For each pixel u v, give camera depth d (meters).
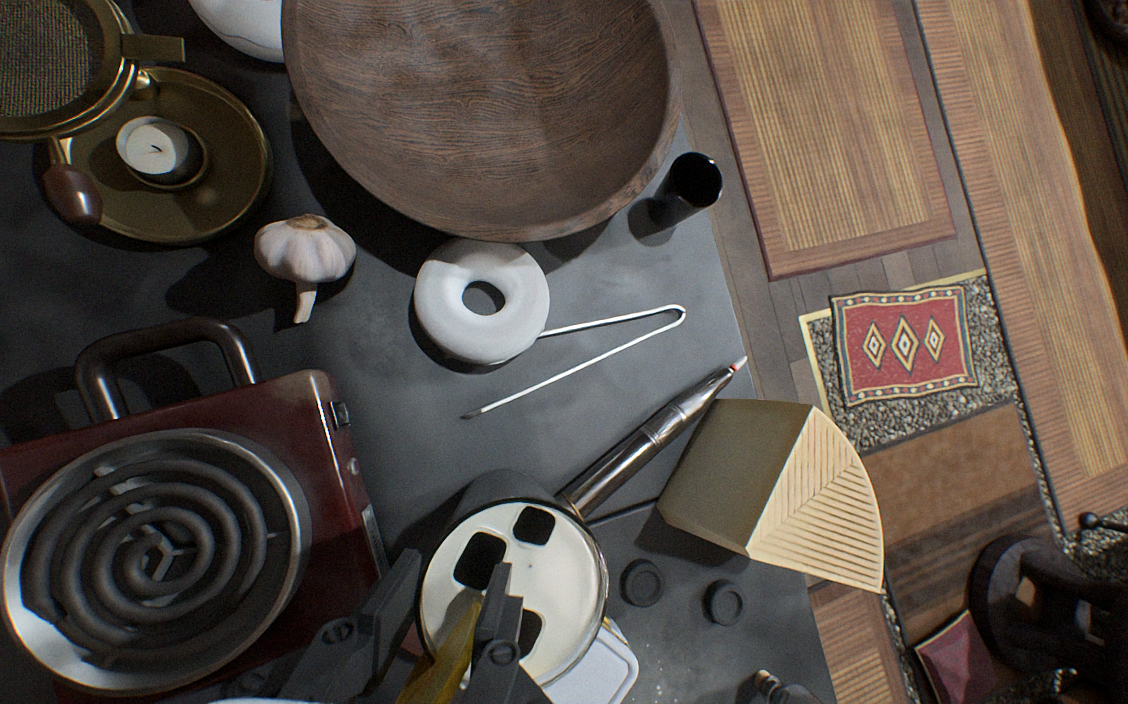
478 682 0.124
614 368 0.341
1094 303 1.740
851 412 1.458
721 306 0.366
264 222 0.295
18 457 0.215
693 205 0.300
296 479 0.241
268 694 0.119
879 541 0.248
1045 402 1.641
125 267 0.275
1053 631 1.492
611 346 0.342
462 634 0.170
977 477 1.541
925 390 1.525
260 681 0.122
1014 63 1.751
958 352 1.567
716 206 1.402
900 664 1.419
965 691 1.357
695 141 1.405
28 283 0.264
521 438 0.321
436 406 0.310
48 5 0.217
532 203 0.304
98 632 0.204
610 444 0.336
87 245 0.272
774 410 0.275
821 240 1.476
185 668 0.214
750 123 1.452
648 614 0.331
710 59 1.438
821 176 1.498
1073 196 1.763
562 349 0.333
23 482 0.215
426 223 0.250
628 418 0.340
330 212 0.305
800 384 1.417
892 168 1.572
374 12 0.284
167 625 0.220
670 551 0.339
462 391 0.315
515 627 0.154
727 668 0.342
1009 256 1.662
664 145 0.289
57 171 0.185
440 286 0.281
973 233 1.639
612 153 0.315
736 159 1.431
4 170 0.266
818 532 0.239
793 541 0.235
